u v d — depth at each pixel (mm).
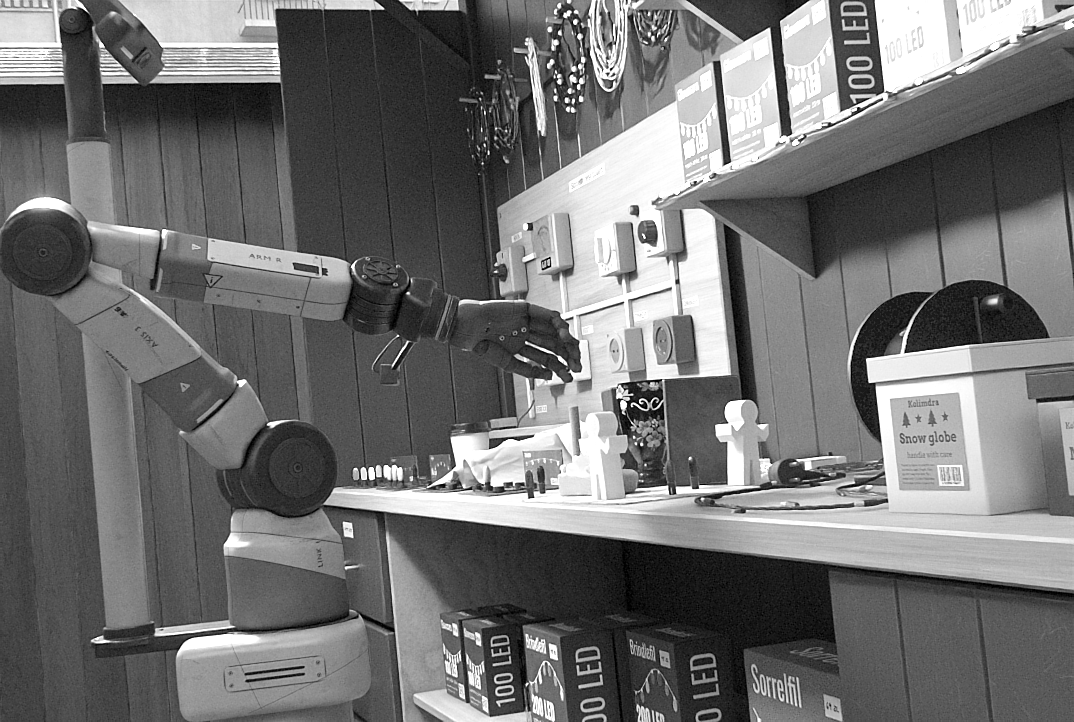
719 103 1953
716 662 1945
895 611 1064
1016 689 933
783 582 2294
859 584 1109
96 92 1675
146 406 4278
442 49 3576
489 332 1696
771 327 2265
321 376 3419
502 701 2465
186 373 1601
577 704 2082
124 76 4176
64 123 4263
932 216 1836
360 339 3459
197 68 4540
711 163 1982
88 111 1665
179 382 1601
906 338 1447
